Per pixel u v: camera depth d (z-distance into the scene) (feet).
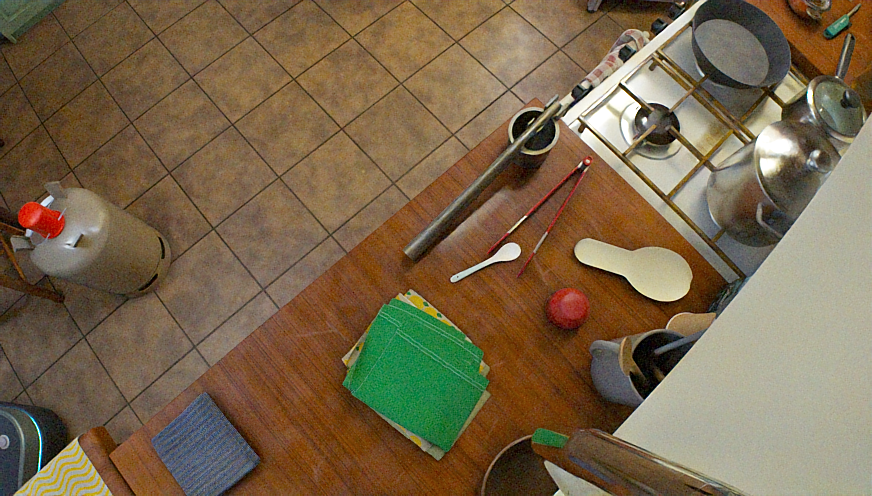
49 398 5.367
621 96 3.222
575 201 2.847
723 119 3.064
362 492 2.427
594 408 2.543
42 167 6.149
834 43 3.220
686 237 2.964
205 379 2.564
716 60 3.127
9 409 4.655
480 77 6.523
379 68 6.547
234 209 6.003
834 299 0.460
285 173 6.141
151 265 5.394
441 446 2.420
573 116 3.146
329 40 6.664
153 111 6.366
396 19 6.766
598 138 3.034
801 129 2.423
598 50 6.669
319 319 2.655
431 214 2.819
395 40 6.670
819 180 2.300
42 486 2.387
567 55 6.644
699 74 3.284
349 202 6.039
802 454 0.327
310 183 6.101
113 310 5.662
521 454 2.449
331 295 2.690
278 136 6.269
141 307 5.672
